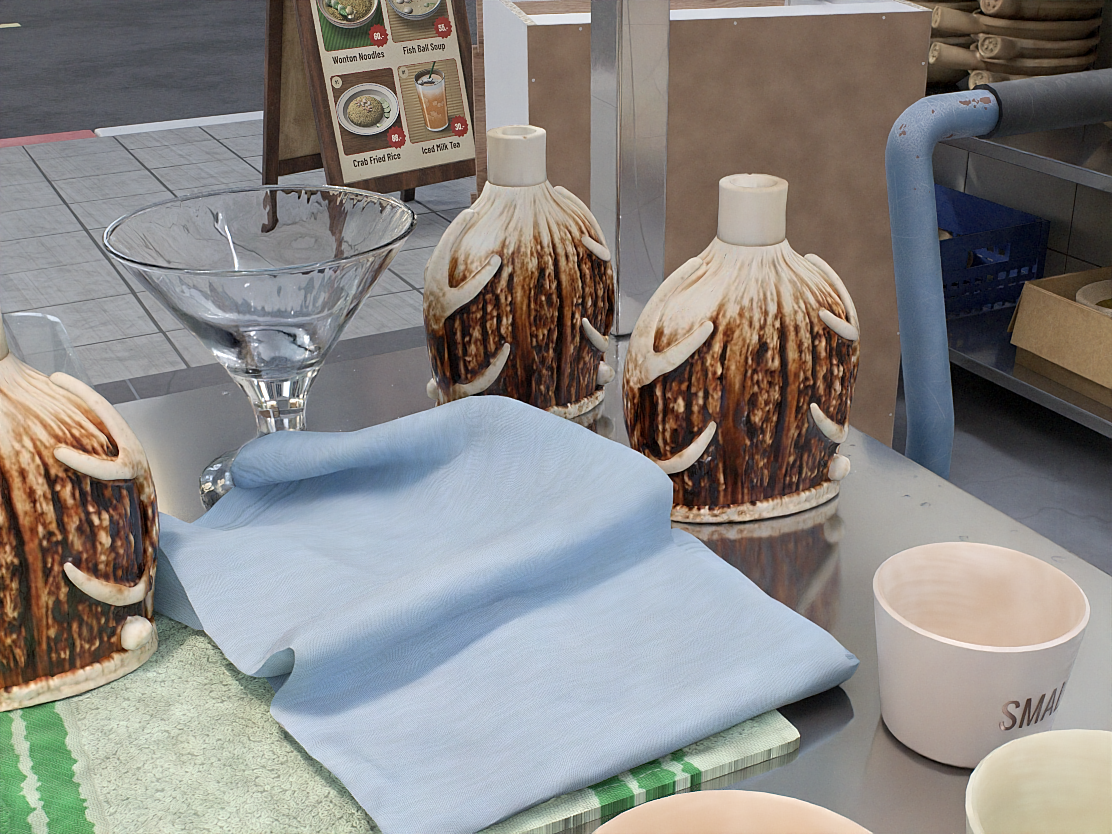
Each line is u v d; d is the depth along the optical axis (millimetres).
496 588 450
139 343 3126
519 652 443
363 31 3569
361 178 3605
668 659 443
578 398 650
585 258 627
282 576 473
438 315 606
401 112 3659
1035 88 780
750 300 525
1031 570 435
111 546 436
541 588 476
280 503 560
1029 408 2759
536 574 462
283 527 505
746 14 2027
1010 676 394
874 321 2238
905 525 552
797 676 431
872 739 429
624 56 685
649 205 722
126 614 451
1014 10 2473
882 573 428
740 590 475
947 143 2498
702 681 423
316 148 3873
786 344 533
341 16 3527
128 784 405
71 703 442
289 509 554
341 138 3559
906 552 440
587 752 396
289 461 543
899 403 2787
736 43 2018
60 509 423
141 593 449
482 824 379
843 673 442
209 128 5120
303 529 509
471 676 435
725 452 543
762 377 534
